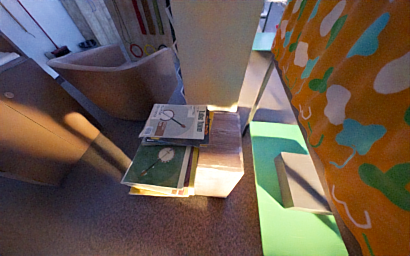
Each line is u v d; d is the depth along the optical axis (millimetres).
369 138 235
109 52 1491
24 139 890
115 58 1574
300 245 719
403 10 199
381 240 206
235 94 1004
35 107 931
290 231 756
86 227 972
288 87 521
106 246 905
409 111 189
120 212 1026
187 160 529
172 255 870
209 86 973
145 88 1184
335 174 283
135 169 510
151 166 516
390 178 191
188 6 626
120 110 1317
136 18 1563
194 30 701
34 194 1119
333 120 294
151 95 1289
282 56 593
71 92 1992
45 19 1896
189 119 616
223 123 728
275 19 4069
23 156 892
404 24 199
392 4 212
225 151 622
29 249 904
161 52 1321
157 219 993
